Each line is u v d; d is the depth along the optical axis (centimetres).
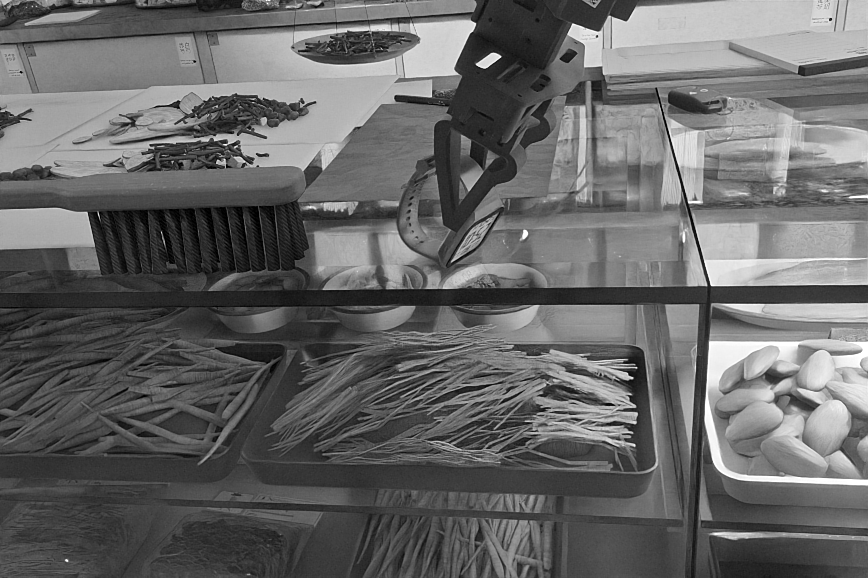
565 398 68.5
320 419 69.7
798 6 182.0
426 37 197.7
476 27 47.4
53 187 59.5
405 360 71.1
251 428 73.8
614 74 91.2
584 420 66.3
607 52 100.2
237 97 94.0
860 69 87.3
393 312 88.2
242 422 77.1
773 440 62.4
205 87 112.3
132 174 60.3
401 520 84.8
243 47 206.0
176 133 91.6
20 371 74.7
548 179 69.4
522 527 81.7
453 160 49.0
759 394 67.1
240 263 58.5
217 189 56.3
